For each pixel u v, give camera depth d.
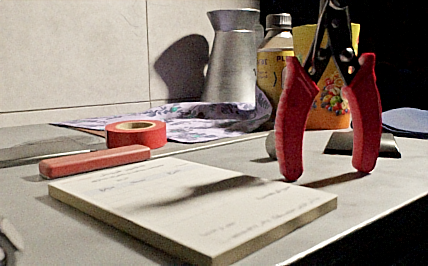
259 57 0.564
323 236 0.186
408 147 0.378
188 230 0.176
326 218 0.208
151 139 0.389
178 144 0.416
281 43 0.546
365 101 0.281
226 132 0.467
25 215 0.220
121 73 0.680
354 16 1.389
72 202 0.231
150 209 0.203
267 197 0.218
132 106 0.701
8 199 0.249
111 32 0.661
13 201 0.245
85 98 0.645
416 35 1.987
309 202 0.209
